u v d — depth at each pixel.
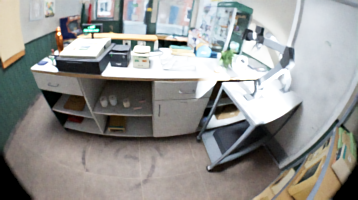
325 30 0.522
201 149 1.102
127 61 0.796
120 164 0.760
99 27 0.775
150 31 3.612
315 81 0.656
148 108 0.998
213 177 0.776
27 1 0.475
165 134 1.103
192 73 0.901
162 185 0.665
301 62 0.845
